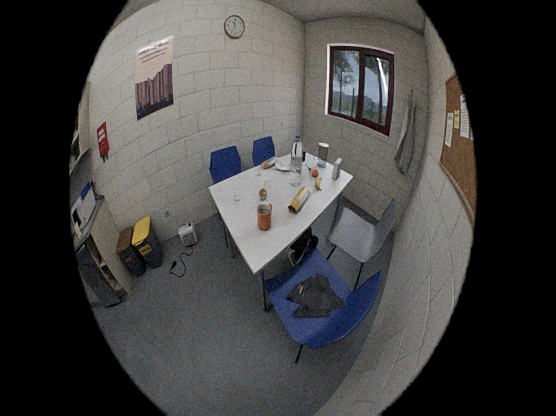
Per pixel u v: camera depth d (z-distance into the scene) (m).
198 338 0.690
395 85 0.957
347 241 0.961
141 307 0.626
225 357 0.627
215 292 1.063
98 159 0.396
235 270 1.272
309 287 0.703
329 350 0.656
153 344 0.419
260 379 0.521
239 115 1.657
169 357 0.424
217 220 1.807
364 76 1.368
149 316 0.615
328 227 1.713
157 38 0.555
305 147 2.687
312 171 1.149
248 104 1.682
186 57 0.923
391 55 0.843
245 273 1.255
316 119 2.275
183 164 1.360
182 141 1.266
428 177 0.598
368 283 0.470
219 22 0.952
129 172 0.843
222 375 0.497
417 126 0.848
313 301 0.644
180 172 1.360
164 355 0.408
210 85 1.257
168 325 0.662
